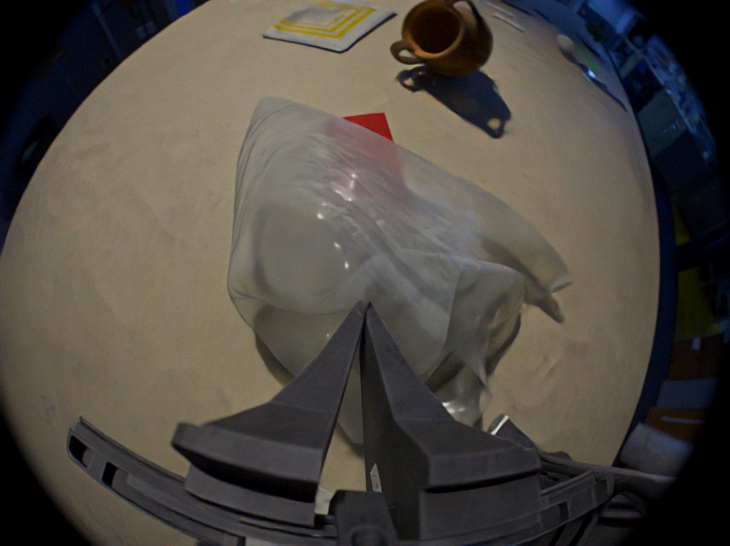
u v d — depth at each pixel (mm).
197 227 260
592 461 219
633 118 453
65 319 216
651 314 282
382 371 77
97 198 259
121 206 258
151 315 234
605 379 250
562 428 233
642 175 370
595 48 579
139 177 269
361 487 211
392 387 71
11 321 186
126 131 287
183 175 273
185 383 222
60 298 221
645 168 383
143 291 239
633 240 312
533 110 350
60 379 193
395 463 56
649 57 1563
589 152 346
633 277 293
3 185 494
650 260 309
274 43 344
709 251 807
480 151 310
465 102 332
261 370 233
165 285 243
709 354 613
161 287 242
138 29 696
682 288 1332
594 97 418
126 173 270
